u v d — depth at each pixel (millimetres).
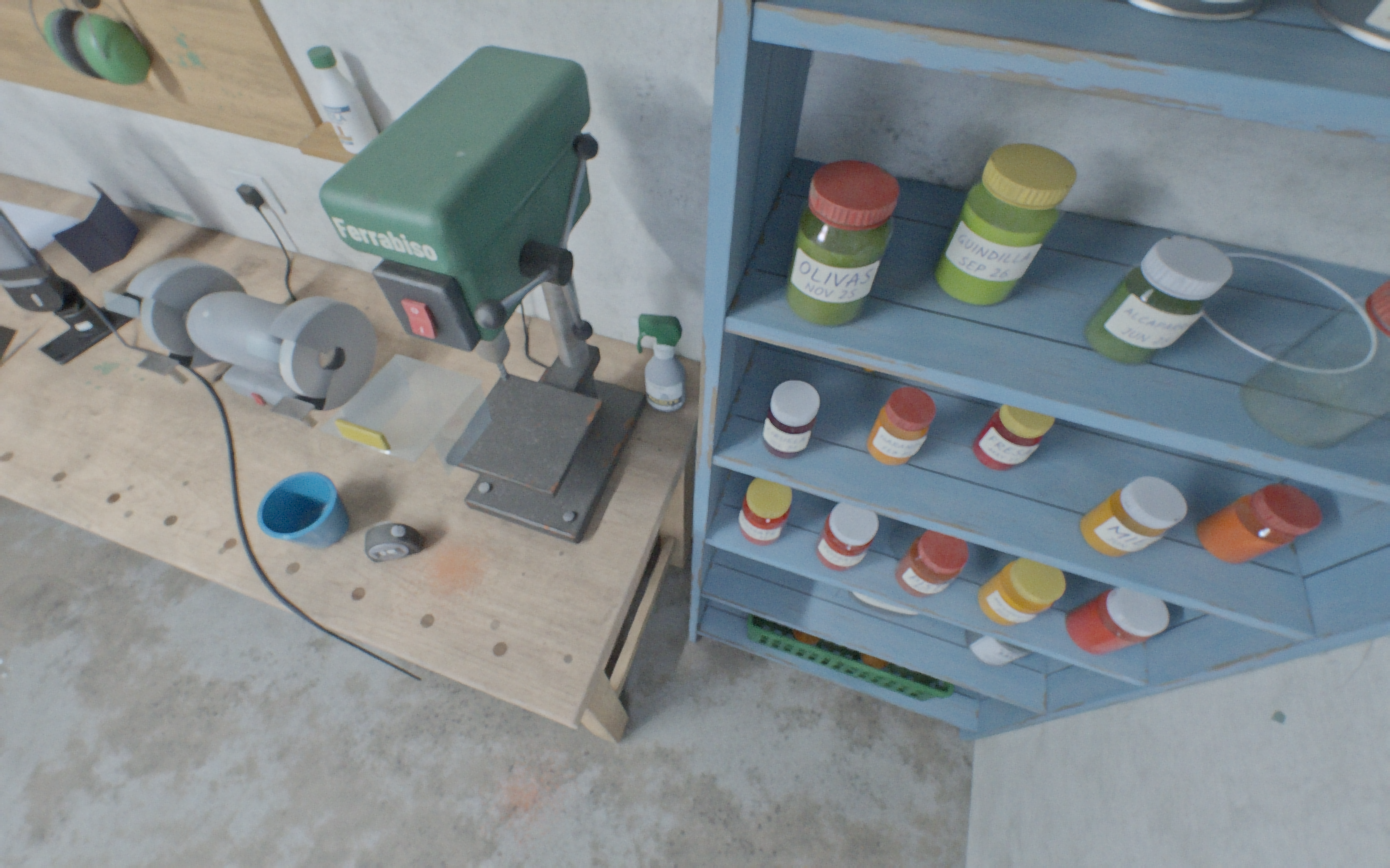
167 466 1024
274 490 907
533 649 856
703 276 980
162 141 1180
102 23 897
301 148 949
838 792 1518
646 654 1705
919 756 1563
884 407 795
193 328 985
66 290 1136
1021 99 625
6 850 1448
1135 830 939
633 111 786
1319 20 354
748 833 1469
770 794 1515
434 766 1548
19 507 1960
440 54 815
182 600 1789
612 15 697
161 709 1623
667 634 1736
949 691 1395
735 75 401
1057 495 797
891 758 1560
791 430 775
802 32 371
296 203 1195
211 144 1136
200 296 1036
